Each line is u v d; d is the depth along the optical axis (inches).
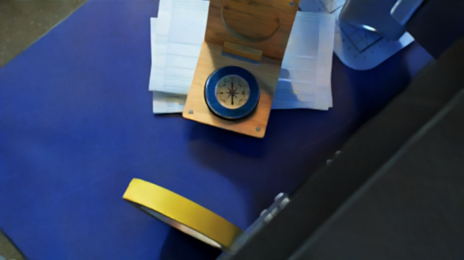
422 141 3.46
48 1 55.91
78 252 22.44
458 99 3.53
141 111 23.75
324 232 3.32
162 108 23.74
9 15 55.40
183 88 23.76
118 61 24.15
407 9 13.62
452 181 3.42
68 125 23.46
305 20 24.53
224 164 23.46
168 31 24.20
